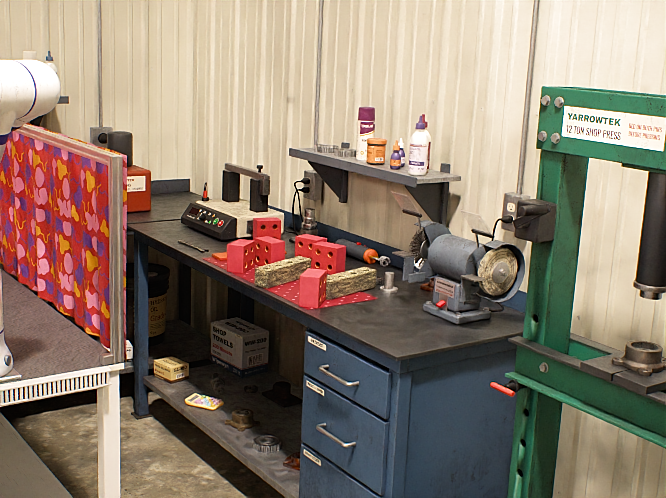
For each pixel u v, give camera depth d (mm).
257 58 4398
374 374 2697
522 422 2560
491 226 3214
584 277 2898
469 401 2836
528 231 2382
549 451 2582
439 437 2794
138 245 4097
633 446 2804
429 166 3453
